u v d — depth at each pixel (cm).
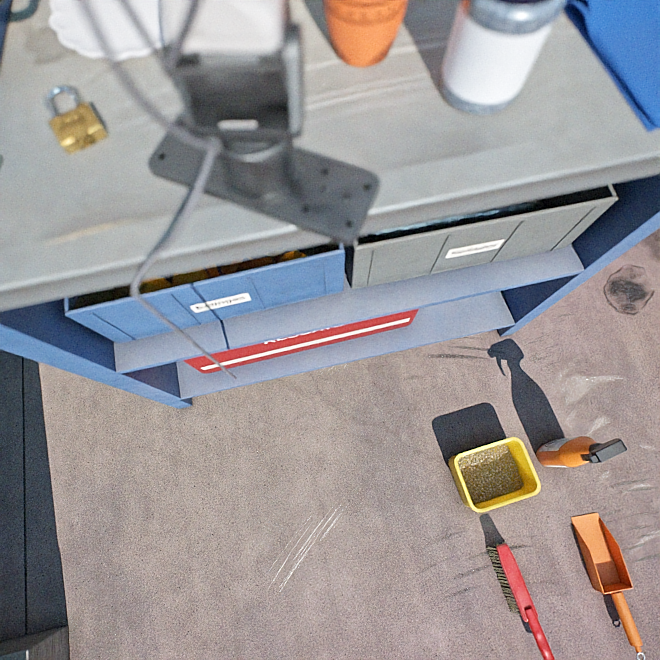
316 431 120.8
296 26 28.2
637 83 42.1
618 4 44.1
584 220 71.5
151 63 44.9
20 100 43.7
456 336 112.4
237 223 39.0
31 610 108.8
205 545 112.6
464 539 112.1
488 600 107.9
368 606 107.9
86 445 120.7
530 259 82.1
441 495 115.3
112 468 118.7
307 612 107.7
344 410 122.5
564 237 76.2
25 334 54.5
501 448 117.9
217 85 29.0
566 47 44.7
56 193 40.3
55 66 45.0
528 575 109.4
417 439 119.8
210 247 38.7
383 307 79.6
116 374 78.0
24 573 111.3
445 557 110.9
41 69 44.9
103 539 113.4
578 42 44.8
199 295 66.6
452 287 80.6
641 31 44.3
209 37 25.1
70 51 45.6
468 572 109.8
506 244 73.8
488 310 114.4
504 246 74.5
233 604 108.5
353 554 111.4
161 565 111.4
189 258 39.7
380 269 73.5
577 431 119.7
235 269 79.4
